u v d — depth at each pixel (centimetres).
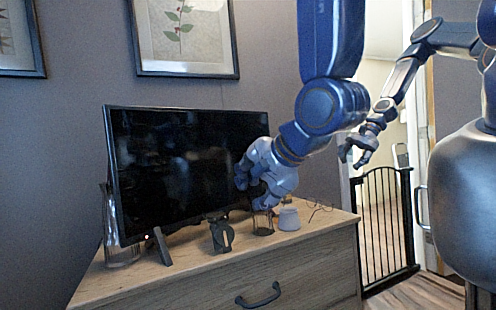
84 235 74.0
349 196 122.3
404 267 157.0
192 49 87.6
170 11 84.1
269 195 37.2
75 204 73.0
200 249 56.1
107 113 47.4
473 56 59.4
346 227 67.9
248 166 39.3
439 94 146.6
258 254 54.3
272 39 102.9
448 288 142.1
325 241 64.5
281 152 31.4
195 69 88.0
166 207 55.6
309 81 25.3
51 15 70.2
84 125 73.8
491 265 34.4
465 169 35.6
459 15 149.0
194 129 61.6
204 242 60.2
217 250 52.7
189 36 87.0
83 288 44.1
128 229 49.5
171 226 56.4
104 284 44.7
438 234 40.8
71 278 72.8
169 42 84.0
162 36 83.0
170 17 84.1
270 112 102.9
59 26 71.0
